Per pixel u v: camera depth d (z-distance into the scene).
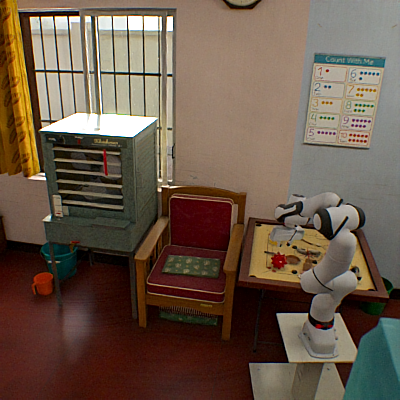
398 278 2.850
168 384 2.184
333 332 1.800
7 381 2.151
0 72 2.629
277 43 2.373
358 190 2.644
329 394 2.112
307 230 2.666
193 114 2.655
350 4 2.206
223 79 2.524
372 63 2.308
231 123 2.630
